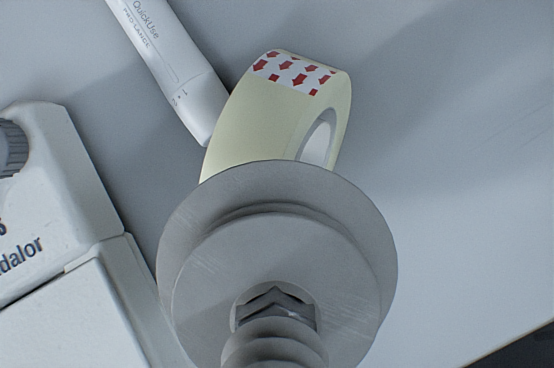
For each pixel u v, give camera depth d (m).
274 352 0.100
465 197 0.215
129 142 0.251
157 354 0.230
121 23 0.234
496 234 0.213
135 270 0.241
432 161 0.218
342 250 0.119
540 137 0.207
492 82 0.211
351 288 0.121
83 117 0.256
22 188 0.235
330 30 0.226
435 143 0.217
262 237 0.118
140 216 0.251
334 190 0.129
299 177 0.128
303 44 0.229
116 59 0.251
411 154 0.220
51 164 0.234
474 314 0.216
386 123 0.222
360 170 0.225
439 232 0.218
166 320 0.245
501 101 0.210
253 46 0.234
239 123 0.179
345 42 0.224
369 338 0.125
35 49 0.261
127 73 0.250
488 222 0.214
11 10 0.264
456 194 0.216
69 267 0.235
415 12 0.217
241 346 0.102
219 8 0.237
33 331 0.237
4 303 0.245
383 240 0.132
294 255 0.118
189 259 0.120
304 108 0.178
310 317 0.114
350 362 0.126
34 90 0.263
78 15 0.255
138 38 0.229
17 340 0.239
